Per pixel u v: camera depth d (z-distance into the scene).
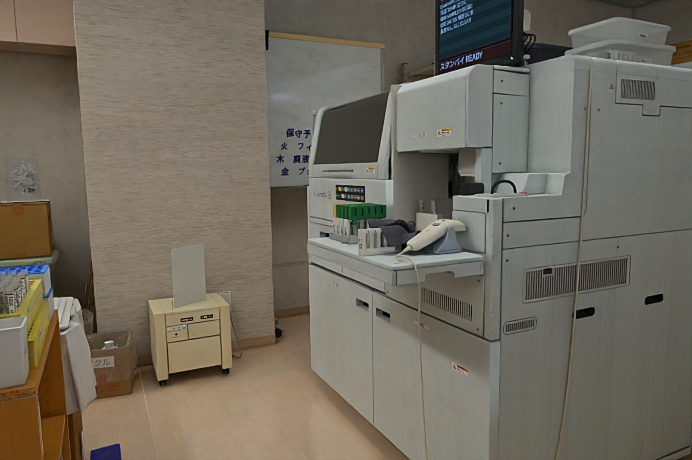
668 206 1.550
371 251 1.284
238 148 2.824
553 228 1.343
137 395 2.365
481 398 1.333
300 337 3.150
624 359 1.530
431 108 1.515
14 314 0.950
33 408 0.895
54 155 3.803
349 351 2.053
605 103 1.382
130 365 2.388
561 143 1.370
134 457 1.851
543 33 4.374
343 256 1.369
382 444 1.915
